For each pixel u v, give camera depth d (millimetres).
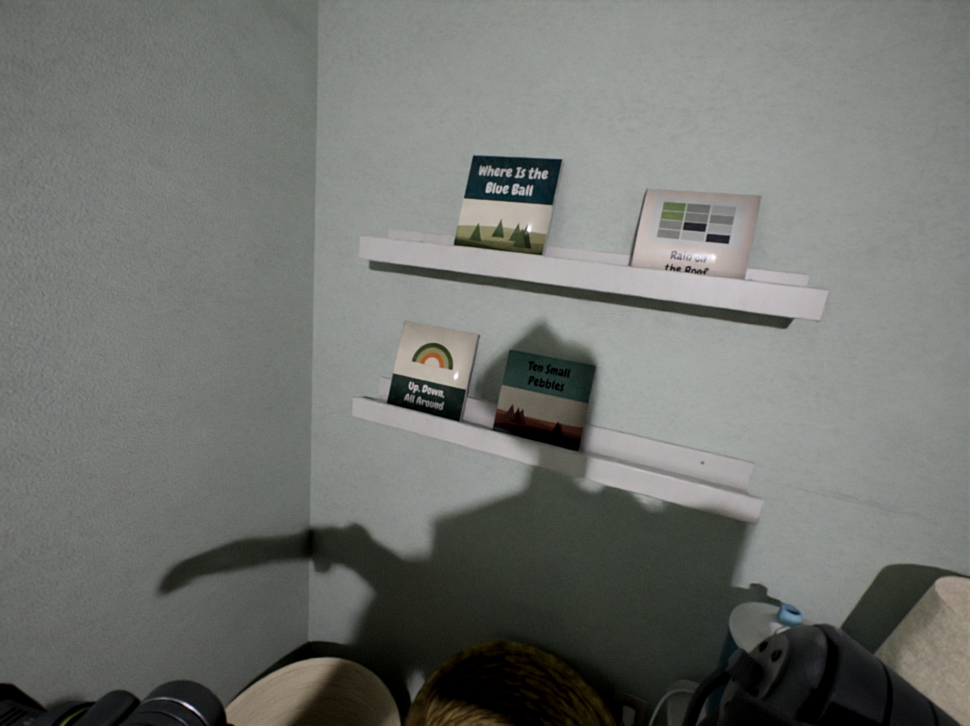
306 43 842
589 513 865
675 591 835
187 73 655
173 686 316
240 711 960
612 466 720
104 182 586
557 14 711
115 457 665
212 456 825
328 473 1085
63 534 622
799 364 690
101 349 620
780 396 708
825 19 599
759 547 766
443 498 979
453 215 840
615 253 742
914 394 647
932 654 554
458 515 974
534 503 903
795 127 634
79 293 584
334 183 917
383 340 952
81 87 545
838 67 605
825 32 602
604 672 924
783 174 649
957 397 631
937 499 663
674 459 775
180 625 833
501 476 917
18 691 332
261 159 799
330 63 866
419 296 900
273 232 856
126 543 707
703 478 764
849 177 624
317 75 881
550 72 731
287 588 1108
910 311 630
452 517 981
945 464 651
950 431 641
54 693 649
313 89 879
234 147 746
